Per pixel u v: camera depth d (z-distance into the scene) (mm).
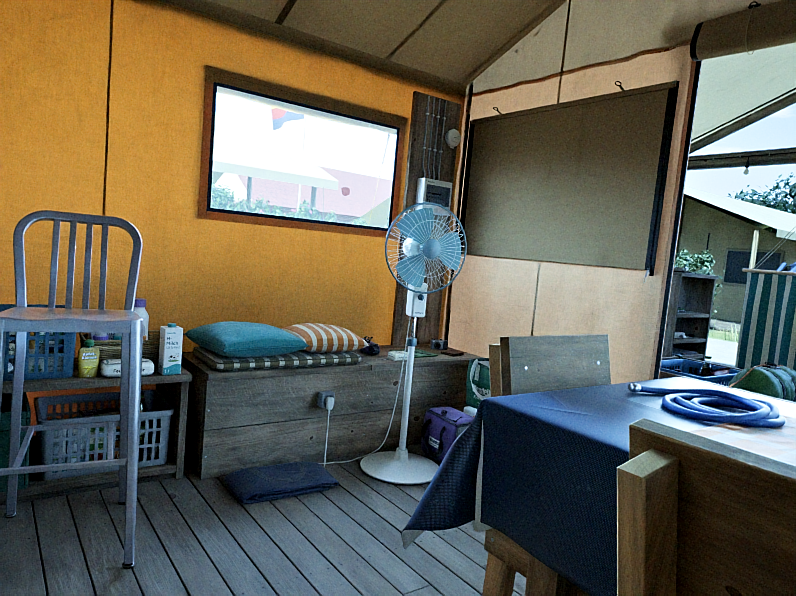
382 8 2881
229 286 2910
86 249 2003
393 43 3151
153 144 2641
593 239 2853
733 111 4802
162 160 2663
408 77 3391
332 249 3233
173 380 2338
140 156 2614
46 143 2384
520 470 1030
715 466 589
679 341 4786
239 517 2133
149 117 2613
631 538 609
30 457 2362
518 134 3268
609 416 1061
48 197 2416
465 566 1936
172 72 2633
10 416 1909
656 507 603
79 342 2552
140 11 2538
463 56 3356
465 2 2924
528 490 1013
